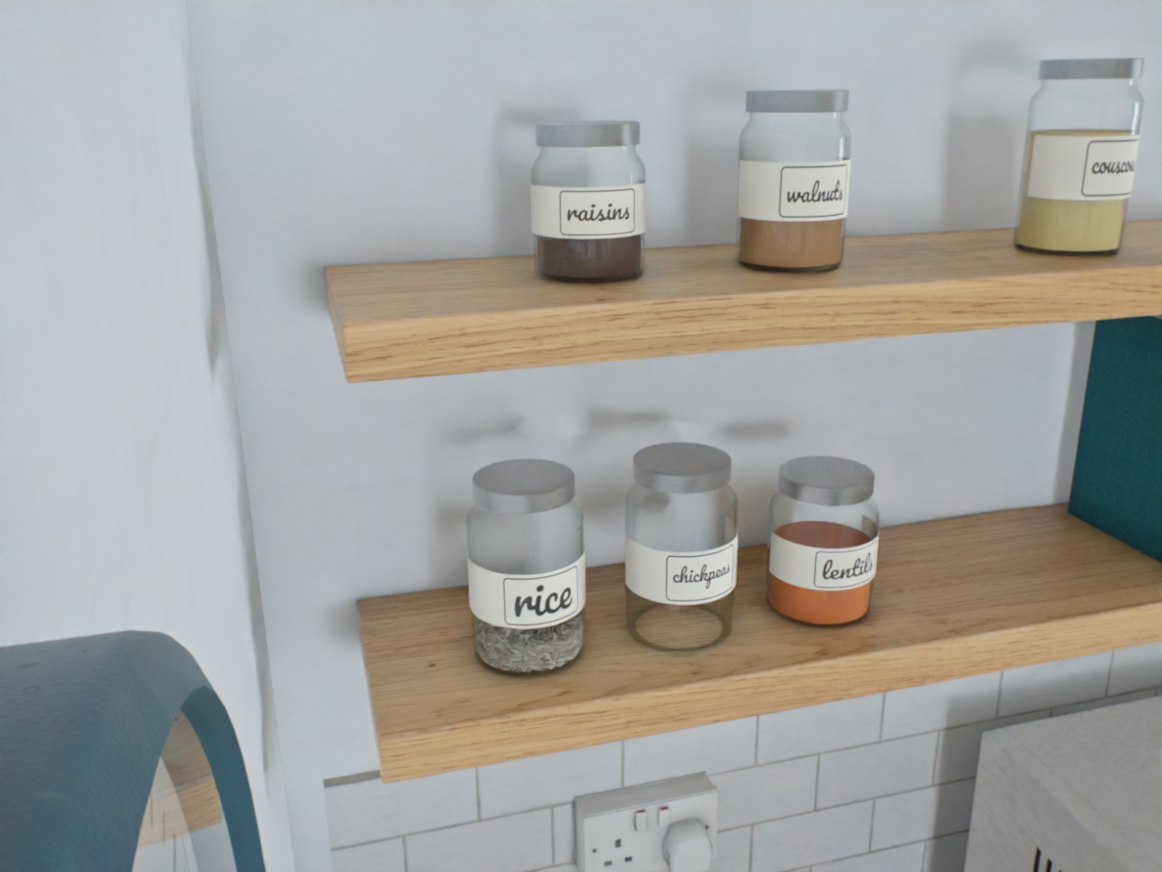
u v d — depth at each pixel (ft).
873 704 3.716
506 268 2.671
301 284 2.752
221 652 1.749
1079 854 3.169
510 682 2.627
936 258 2.737
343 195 2.712
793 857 3.839
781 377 3.235
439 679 2.644
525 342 2.211
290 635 3.049
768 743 3.639
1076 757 3.444
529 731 2.516
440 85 2.694
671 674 2.653
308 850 3.291
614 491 3.197
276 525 2.935
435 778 3.307
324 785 3.202
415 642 2.821
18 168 0.729
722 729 3.564
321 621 3.063
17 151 0.731
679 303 2.280
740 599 3.031
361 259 2.774
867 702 3.706
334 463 2.926
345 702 3.166
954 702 3.821
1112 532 3.404
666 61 2.835
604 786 3.500
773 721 3.614
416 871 3.397
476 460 3.041
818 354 3.245
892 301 2.426
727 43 2.866
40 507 0.695
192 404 1.695
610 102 2.828
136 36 1.461
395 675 2.665
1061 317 2.572
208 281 2.271
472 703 2.540
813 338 2.399
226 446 2.299
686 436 3.207
